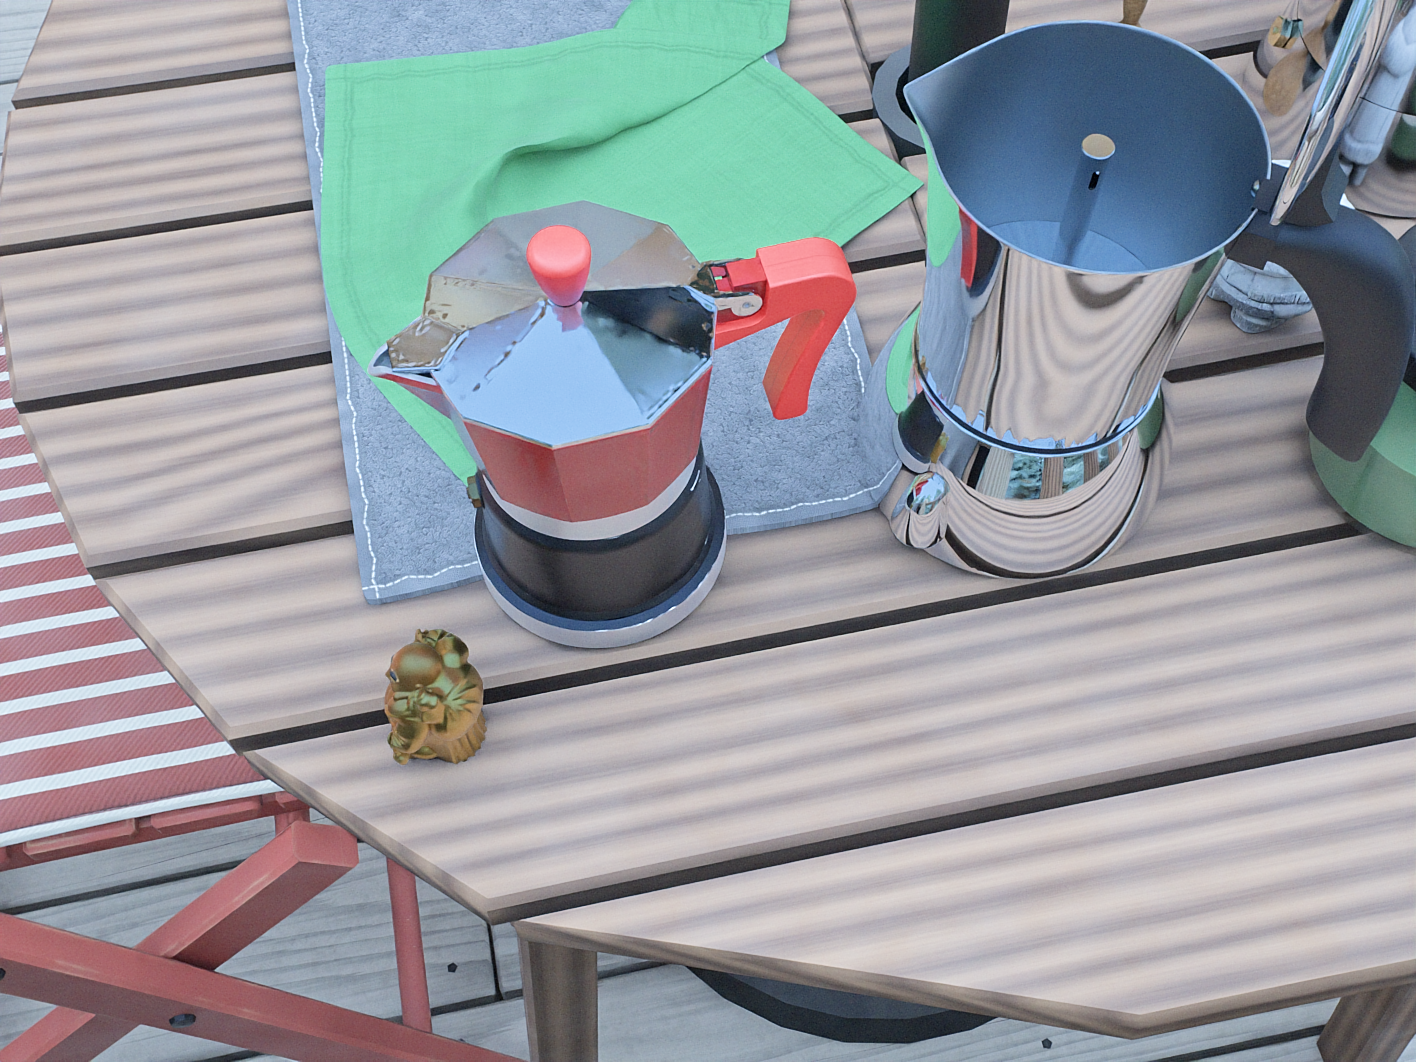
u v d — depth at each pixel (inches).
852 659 24.73
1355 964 22.44
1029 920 22.76
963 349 22.42
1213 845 23.26
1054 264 19.95
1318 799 23.58
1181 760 23.93
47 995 35.70
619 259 21.40
